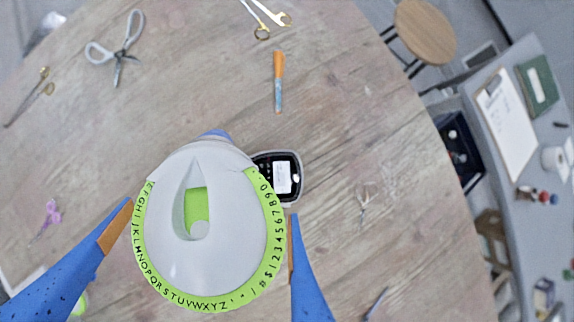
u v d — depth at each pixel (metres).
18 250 0.409
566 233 0.540
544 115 0.528
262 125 0.454
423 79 1.393
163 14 0.441
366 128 0.467
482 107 0.498
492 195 1.433
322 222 0.461
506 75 0.508
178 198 0.115
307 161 0.459
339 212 0.463
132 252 0.436
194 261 0.099
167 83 0.443
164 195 0.114
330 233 0.461
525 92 0.511
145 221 0.114
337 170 0.463
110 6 0.432
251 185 0.124
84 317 0.422
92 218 0.429
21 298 0.051
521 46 0.523
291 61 0.458
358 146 0.466
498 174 0.512
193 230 0.118
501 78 0.491
